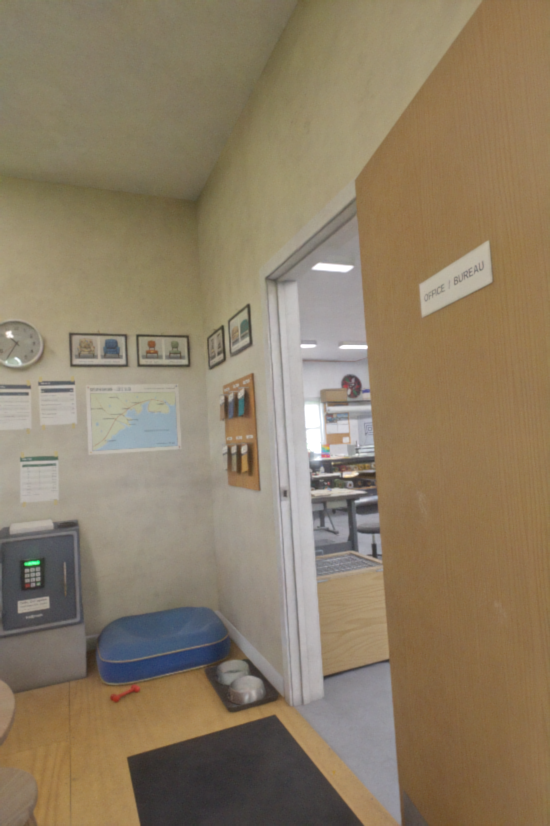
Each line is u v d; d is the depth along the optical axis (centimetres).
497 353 92.9
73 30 210.0
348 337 891.0
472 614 104.6
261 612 267.2
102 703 246.0
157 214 350.5
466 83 98.0
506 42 86.7
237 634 305.5
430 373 116.2
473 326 99.6
